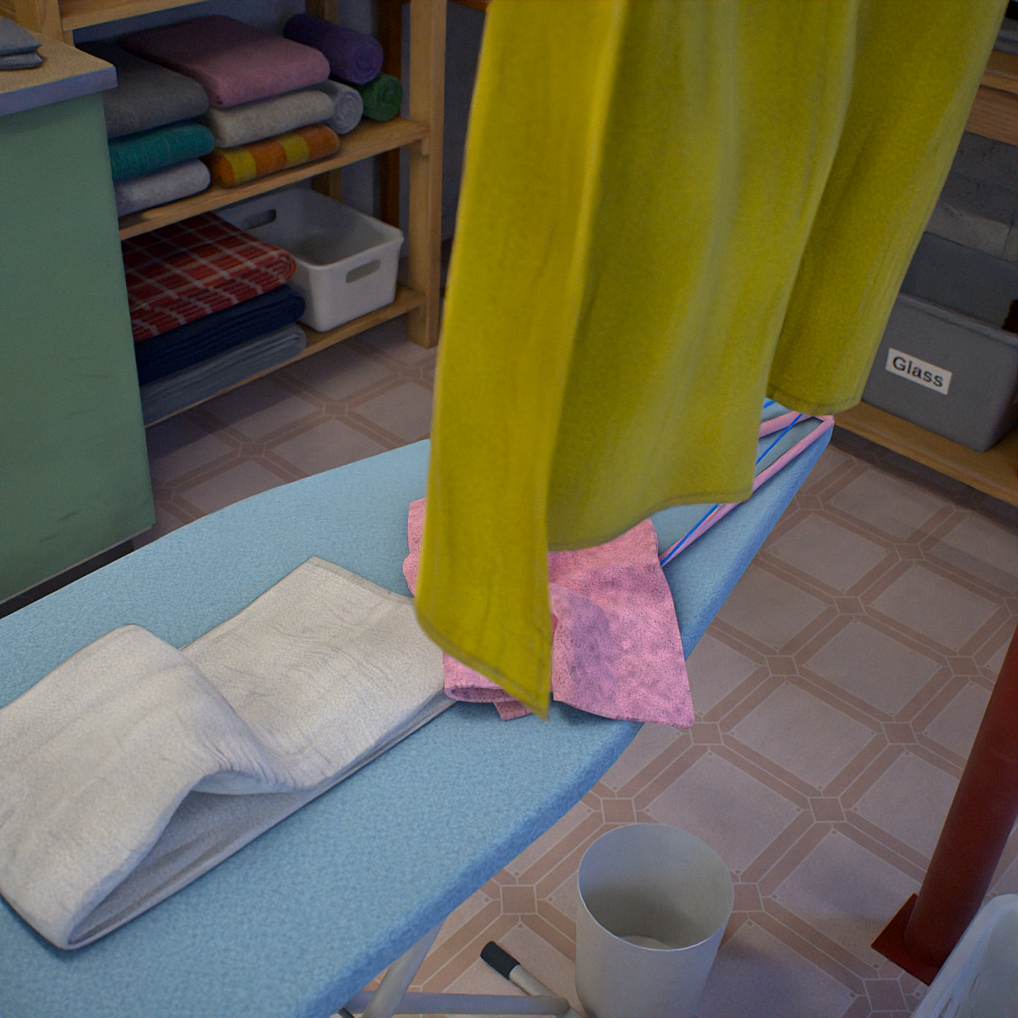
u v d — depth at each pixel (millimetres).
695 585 986
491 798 811
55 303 1953
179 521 2491
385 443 2737
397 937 735
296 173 2527
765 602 2392
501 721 864
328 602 936
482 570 550
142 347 2415
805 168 566
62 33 2047
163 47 2466
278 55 2454
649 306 554
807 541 2545
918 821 1998
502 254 478
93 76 1810
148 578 960
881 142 658
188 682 807
